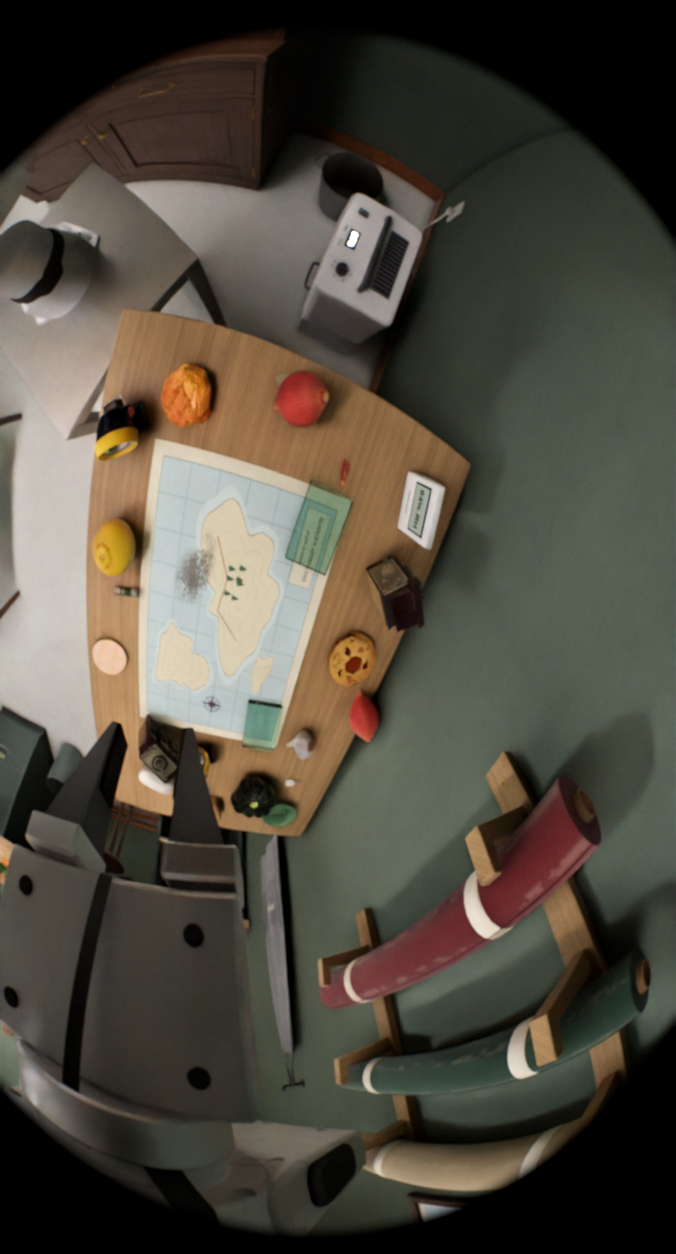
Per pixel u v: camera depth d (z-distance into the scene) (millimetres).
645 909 99
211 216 686
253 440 446
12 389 745
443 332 660
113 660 560
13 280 117
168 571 513
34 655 1398
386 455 488
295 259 858
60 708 1601
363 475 499
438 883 419
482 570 480
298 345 1044
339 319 745
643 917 97
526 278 339
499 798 342
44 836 70
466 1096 154
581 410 277
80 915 54
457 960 259
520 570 398
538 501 370
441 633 562
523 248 322
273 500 494
